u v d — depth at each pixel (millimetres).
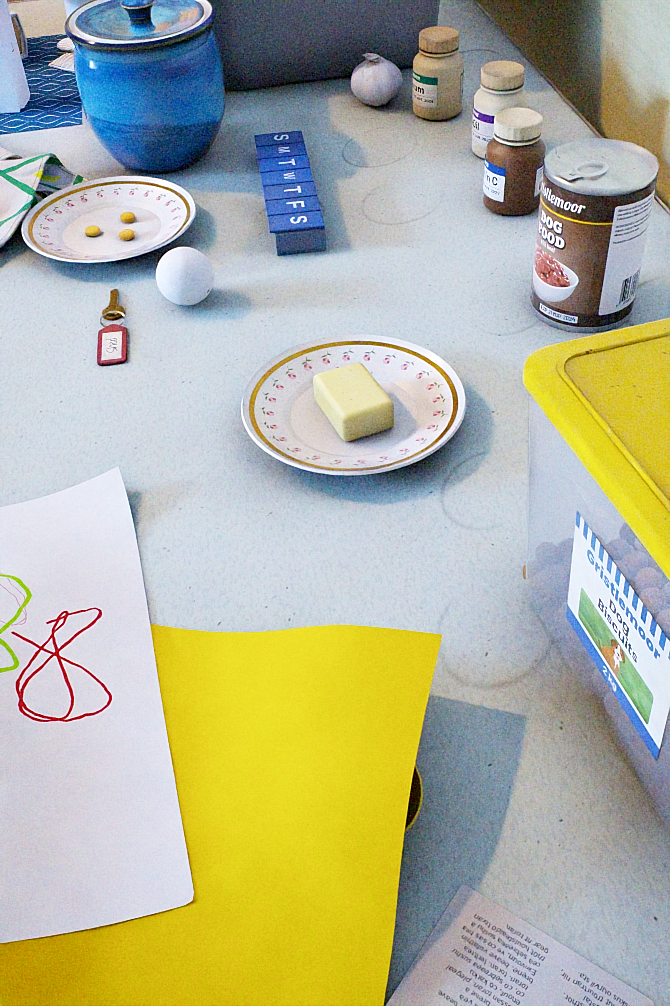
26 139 1001
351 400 634
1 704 493
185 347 731
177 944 420
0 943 413
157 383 701
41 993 402
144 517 605
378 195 884
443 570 564
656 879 431
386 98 1005
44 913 425
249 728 481
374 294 770
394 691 463
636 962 407
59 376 712
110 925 426
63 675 514
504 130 803
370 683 468
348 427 628
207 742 486
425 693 459
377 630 489
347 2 1018
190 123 887
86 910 429
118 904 432
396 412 658
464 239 823
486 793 464
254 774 463
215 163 943
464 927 419
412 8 1038
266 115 1016
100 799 467
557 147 691
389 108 1015
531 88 1034
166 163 913
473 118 910
